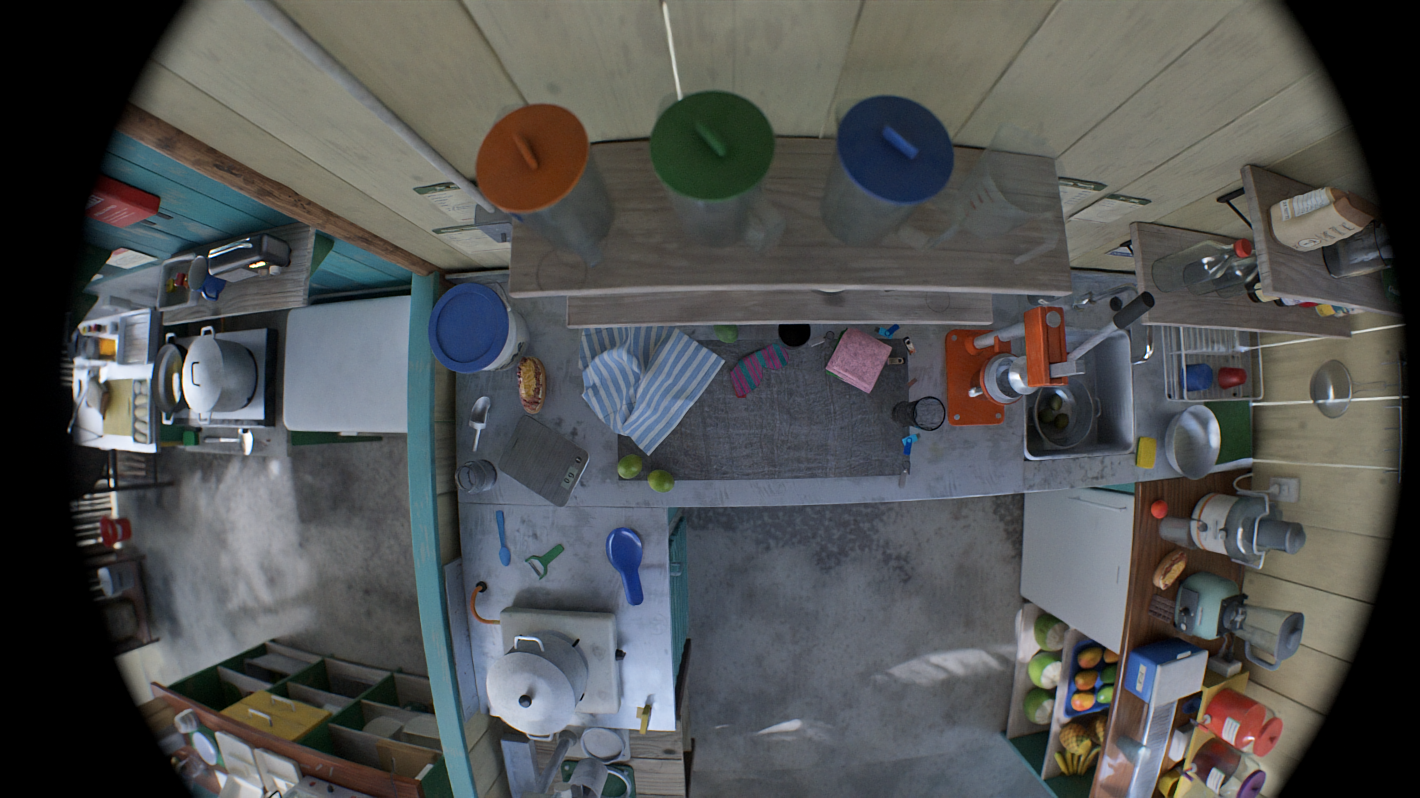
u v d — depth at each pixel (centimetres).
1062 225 77.7
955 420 147.8
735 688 234.1
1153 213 96.0
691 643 235.0
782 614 235.6
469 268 142.8
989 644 234.7
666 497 148.6
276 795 133.0
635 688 146.3
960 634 235.0
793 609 235.7
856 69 60.4
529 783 157.6
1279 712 114.5
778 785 232.0
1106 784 143.8
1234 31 37.9
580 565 147.8
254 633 234.0
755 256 77.4
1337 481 108.6
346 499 237.6
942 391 149.7
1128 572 153.8
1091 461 148.8
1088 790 168.6
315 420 161.2
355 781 138.1
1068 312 150.7
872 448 149.0
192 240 101.1
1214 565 147.1
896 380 149.7
